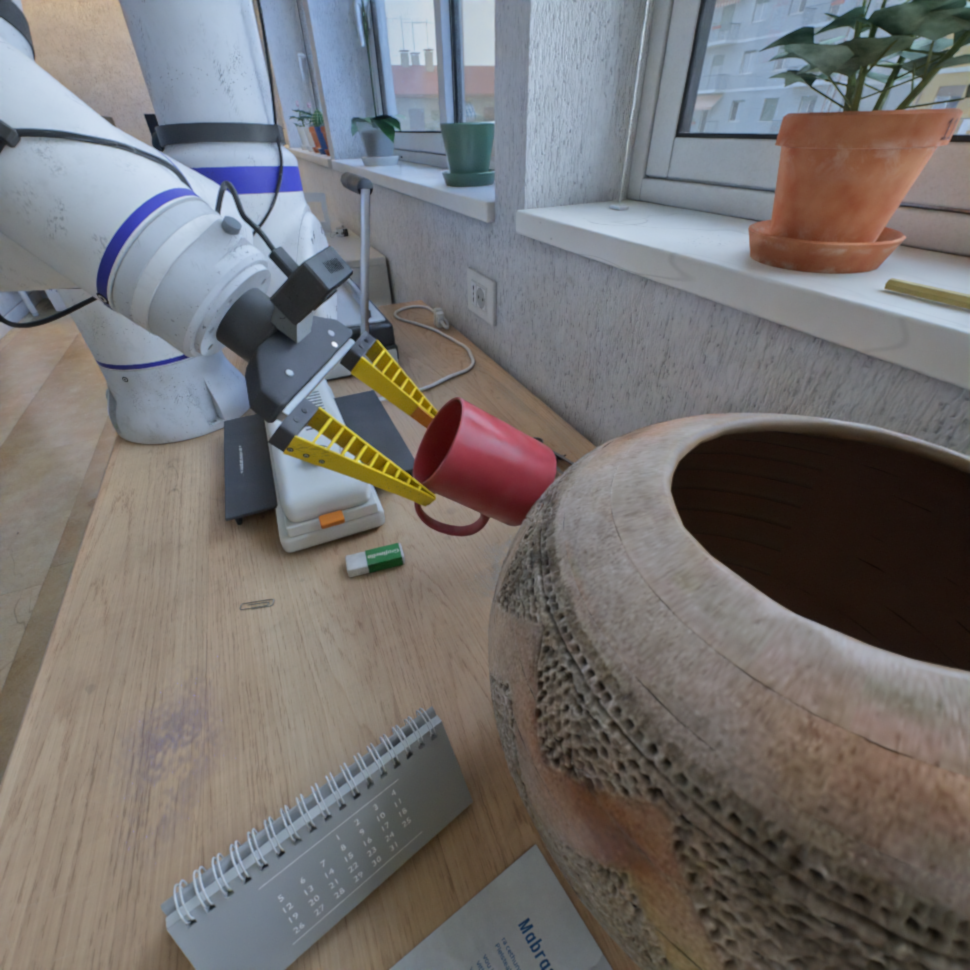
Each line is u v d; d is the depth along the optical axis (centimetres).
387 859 27.3
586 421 67.7
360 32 156.0
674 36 59.1
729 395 44.2
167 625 43.1
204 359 67.9
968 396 28.5
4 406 239.8
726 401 44.7
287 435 31.0
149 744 34.8
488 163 92.6
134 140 32.3
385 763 26.6
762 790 12.9
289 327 33.4
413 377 84.0
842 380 34.8
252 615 43.8
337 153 177.3
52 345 307.5
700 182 62.3
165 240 29.0
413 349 94.4
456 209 85.8
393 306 117.0
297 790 32.1
